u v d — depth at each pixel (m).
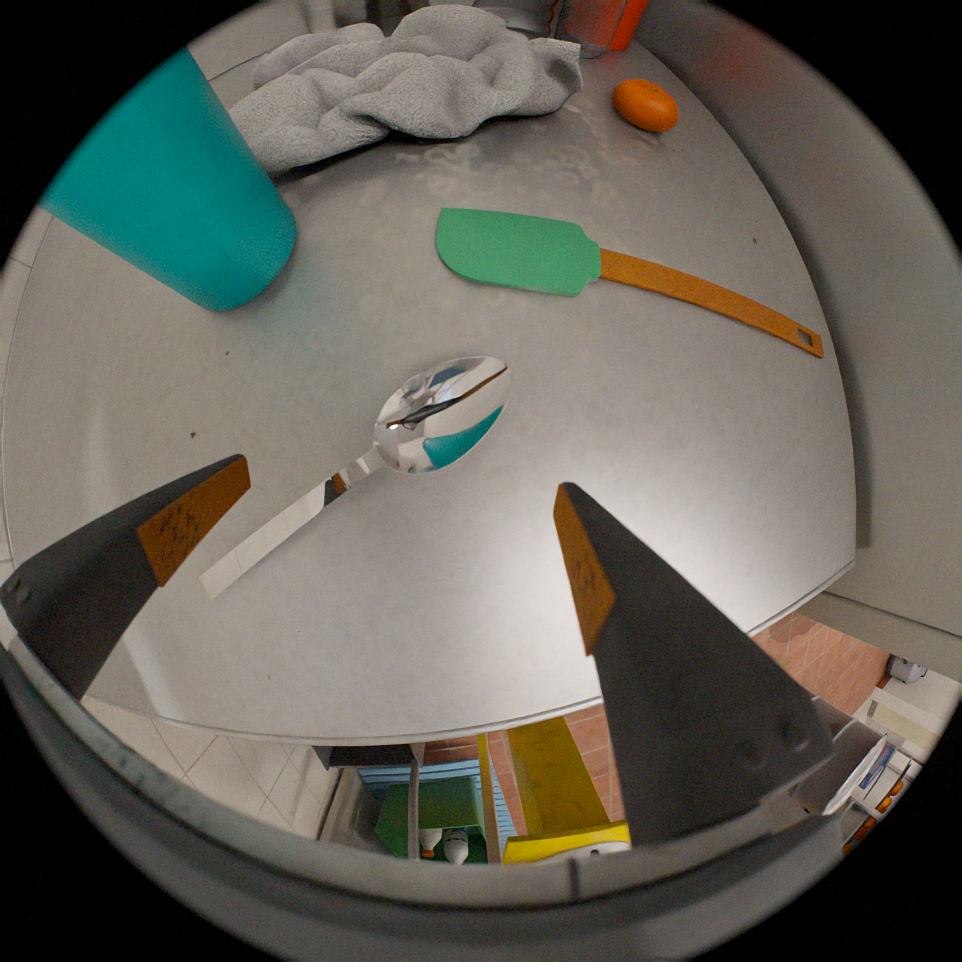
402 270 0.156
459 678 0.162
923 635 0.099
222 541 0.152
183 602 0.150
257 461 0.153
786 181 0.155
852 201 0.101
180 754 0.303
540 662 0.164
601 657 0.055
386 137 0.152
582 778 0.430
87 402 0.140
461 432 0.152
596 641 0.059
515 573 0.162
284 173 0.141
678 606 0.051
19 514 0.129
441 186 0.155
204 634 0.151
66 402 0.137
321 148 0.124
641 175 0.163
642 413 0.165
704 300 0.161
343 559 0.157
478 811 0.736
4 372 0.112
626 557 0.064
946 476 0.091
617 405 0.164
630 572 0.060
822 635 1.203
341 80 0.104
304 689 0.156
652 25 0.129
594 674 0.166
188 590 0.151
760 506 0.172
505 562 0.162
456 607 0.161
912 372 0.112
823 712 0.853
